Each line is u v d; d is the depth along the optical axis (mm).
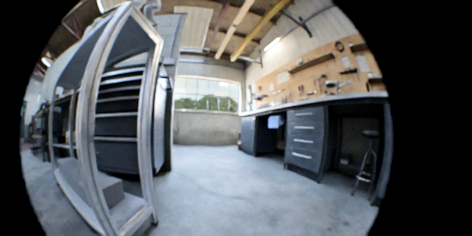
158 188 856
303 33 1070
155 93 739
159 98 847
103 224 167
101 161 689
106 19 130
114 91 668
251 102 2524
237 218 550
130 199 433
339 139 940
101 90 646
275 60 2235
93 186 174
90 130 175
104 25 146
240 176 1205
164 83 965
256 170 1389
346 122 789
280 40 1818
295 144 1173
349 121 728
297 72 1632
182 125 3764
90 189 161
